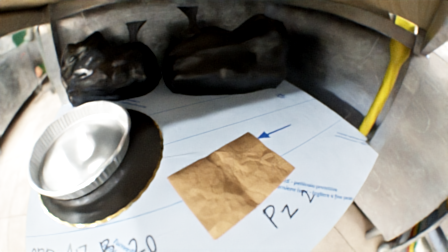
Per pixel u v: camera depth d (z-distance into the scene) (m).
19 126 0.969
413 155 0.272
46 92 1.595
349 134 0.411
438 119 0.163
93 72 0.397
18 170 0.599
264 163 0.322
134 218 0.218
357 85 0.456
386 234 0.343
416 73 0.183
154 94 0.524
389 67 0.283
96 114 0.414
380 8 0.211
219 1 0.602
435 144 0.179
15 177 0.546
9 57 0.707
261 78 0.531
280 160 0.327
